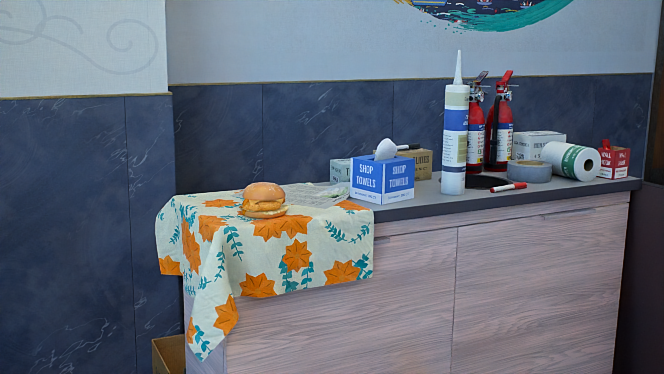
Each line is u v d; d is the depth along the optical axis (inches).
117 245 92.90
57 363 92.18
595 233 85.19
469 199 74.33
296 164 118.09
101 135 89.39
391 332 73.88
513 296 80.92
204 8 106.74
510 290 80.53
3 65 83.26
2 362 89.01
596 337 88.78
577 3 140.24
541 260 81.89
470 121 85.90
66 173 88.31
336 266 68.00
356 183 73.69
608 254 86.94
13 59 83.62
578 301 86.05
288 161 117.31
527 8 134.77
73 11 85.64
